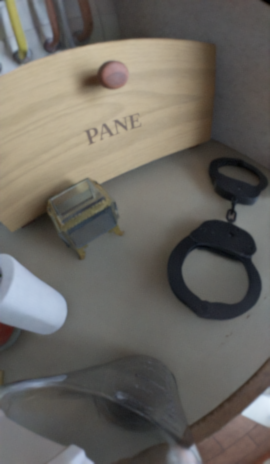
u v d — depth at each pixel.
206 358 0.115
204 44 0.127
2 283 0.091
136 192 0.229
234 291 0.140
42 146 0.152
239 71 0.162
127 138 0.194
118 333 0.137
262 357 0.104
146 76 0.144
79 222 0.149
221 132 0.271
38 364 0.126
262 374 0.096
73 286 0.167
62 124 0.147
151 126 0.196
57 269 0.180
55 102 0.127
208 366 0.111
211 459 0.440
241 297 0.136
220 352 0.115
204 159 0.255
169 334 0.131
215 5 0.089
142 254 0.176
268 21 0.062
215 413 0.088
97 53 0.107
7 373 0.121
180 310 0.140
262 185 0.195
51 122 0.140
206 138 0.252
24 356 0.131
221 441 0.499
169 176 0.239
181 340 0.127
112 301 0.154
